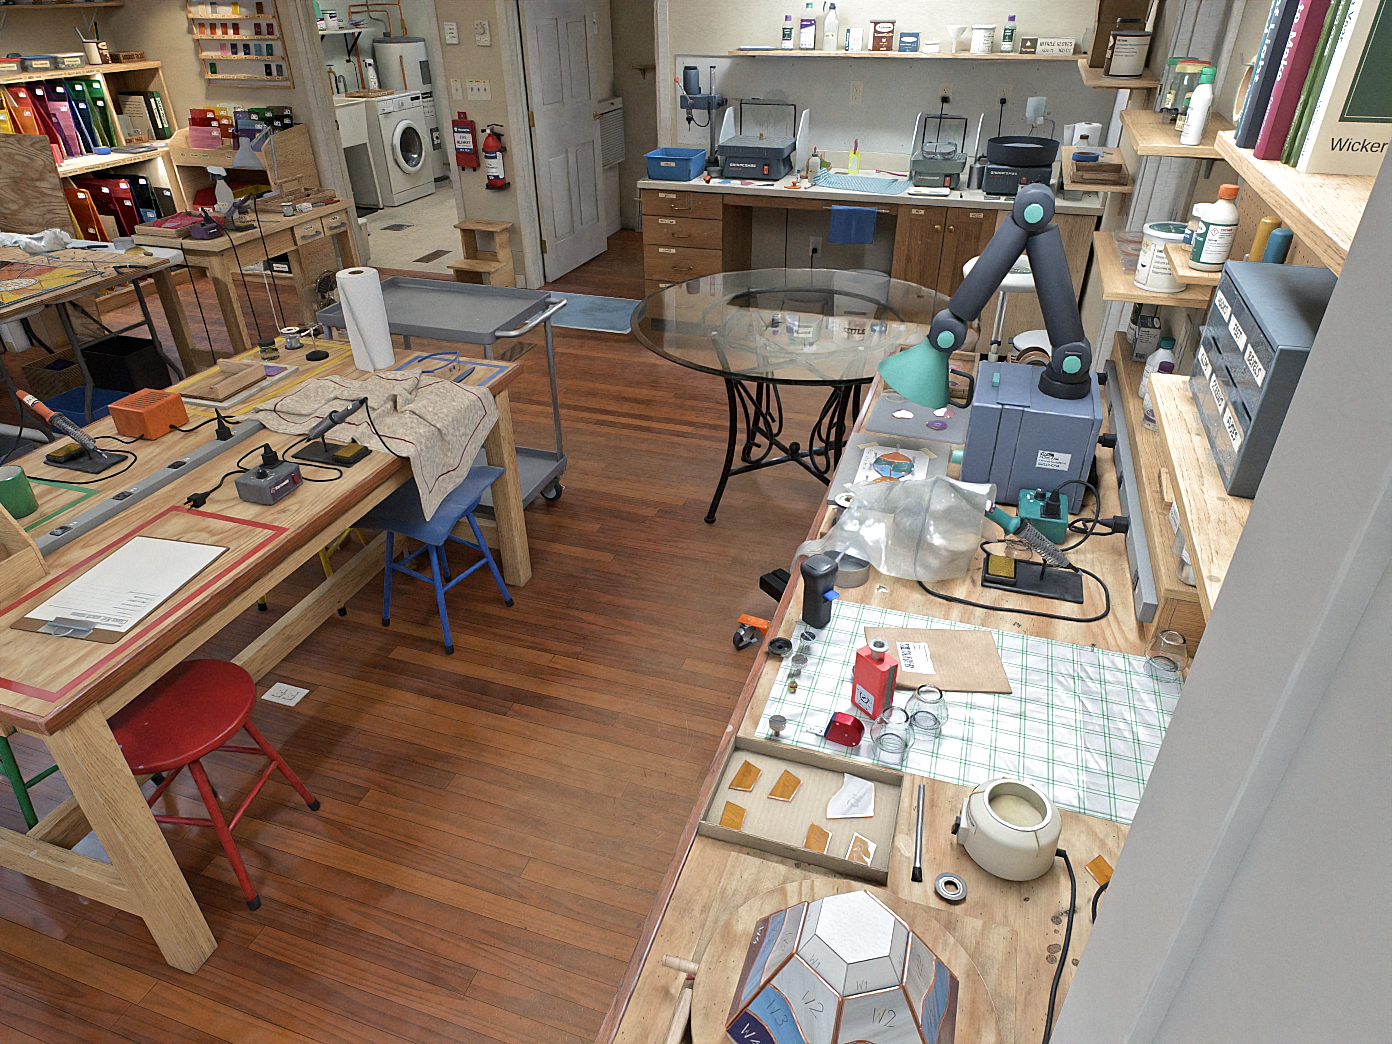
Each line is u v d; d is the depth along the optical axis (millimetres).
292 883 2040
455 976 1846
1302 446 235
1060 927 1018
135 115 6030
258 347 2815
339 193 6014
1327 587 205
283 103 5804
